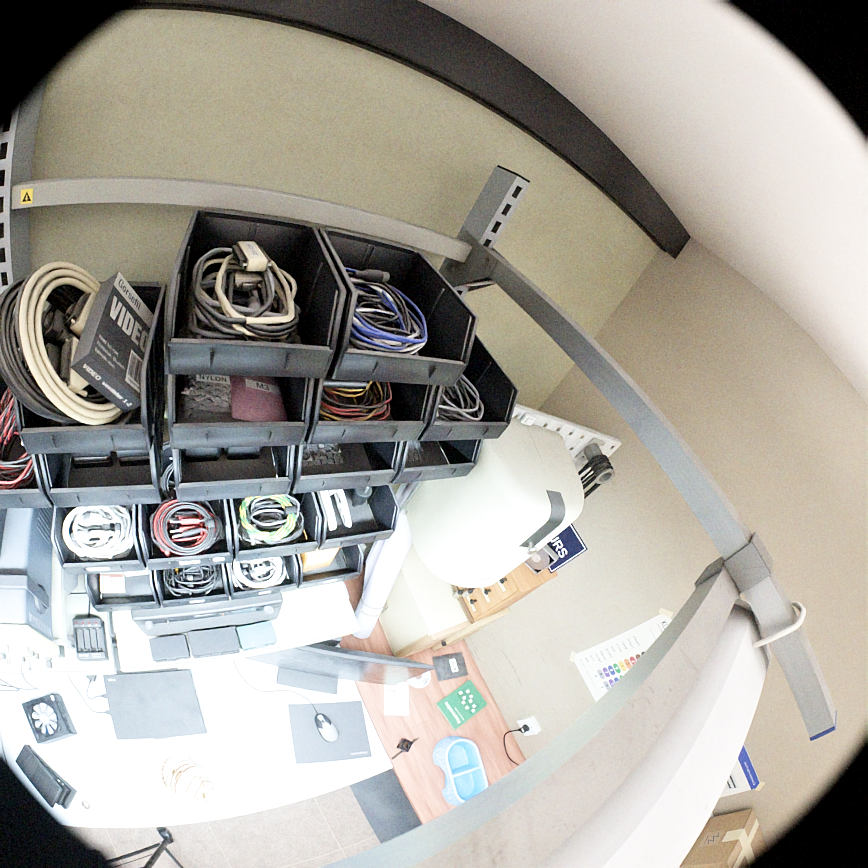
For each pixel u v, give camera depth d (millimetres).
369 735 1113
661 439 323
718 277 716
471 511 656
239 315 277
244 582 668
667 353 871
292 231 376
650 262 875
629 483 986
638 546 955
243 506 580
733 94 135
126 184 246
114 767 576
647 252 841
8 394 273
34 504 261
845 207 129
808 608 515
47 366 189
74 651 509
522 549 665
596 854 76
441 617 1254
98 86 173
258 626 771
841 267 211
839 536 474
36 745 425
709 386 778
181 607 625
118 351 265
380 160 459
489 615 1300
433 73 347
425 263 459
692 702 160
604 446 850
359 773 984
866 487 421
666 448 318
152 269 424
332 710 1129
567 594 1158
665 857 74
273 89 308
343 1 205
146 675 859
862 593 392
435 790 1033
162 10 136
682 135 278
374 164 461
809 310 420
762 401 659
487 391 594
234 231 343
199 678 986
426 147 465
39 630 287
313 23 222
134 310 303
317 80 322
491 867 63
